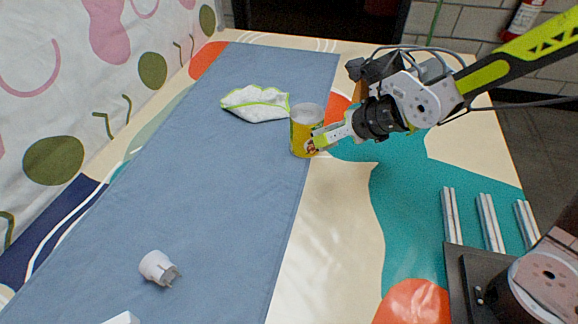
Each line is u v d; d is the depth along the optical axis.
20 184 0.538
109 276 0.500
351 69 0.485
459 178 0.648
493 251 0.504
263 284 0.491
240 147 0.713
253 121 0.762
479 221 0.574
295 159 0.686
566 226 0.303
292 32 2.929
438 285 0.490
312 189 0.627
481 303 0.426
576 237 0.300
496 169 0.665
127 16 0.709
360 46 1.071
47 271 0.506
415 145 0.719
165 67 0.883
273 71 0.951
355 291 0.484
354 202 0.604
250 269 0.508
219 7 1.102
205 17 1.052
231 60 1.000
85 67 0.624
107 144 0.719
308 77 0.927
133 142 0.726
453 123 0.775
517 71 0.280
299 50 1.048
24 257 0.524
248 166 0.671
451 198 0.586
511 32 1.733
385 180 0.644
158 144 0.720
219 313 0.460
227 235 0.552
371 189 0.627
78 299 0.475
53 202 0.604
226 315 0.459
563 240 0.314
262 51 1.043
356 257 0.524
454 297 0.452
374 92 0.446
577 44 0.238
